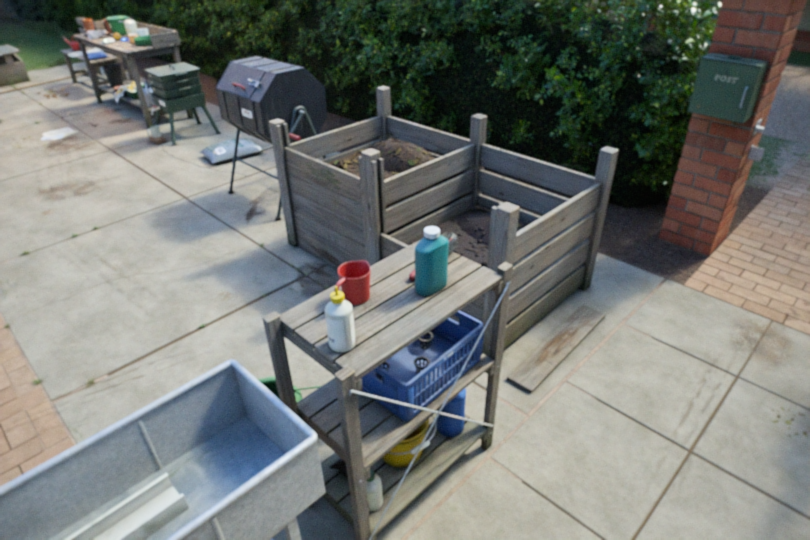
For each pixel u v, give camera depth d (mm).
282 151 3236
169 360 2703
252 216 4010
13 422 2366
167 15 7479
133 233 3828
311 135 3935
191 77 5247
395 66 4985
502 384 2532
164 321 2969
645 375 2561
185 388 1468
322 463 2009
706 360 2638
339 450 1645
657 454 2180
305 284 3254
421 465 1995
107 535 1346
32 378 2603
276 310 3040
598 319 2888
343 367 1383
